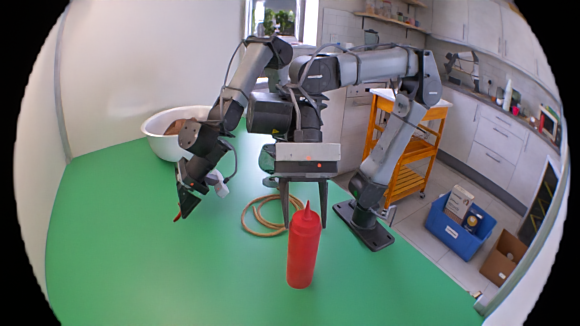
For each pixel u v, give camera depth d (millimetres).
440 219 1600
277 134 429
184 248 547
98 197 663
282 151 363
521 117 1655
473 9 1806
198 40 987
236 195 734
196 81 1079
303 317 423
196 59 1027
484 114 2022
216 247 561
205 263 517
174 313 398
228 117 587
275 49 623
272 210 687
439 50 2747
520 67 1560
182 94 1072
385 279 498
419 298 446
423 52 399
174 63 982
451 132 2454
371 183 540
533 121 1479
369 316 421
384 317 416
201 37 987
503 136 1868
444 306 417
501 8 1390
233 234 601
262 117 397
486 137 2064
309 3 2051
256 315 421
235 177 813
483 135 2093
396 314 419
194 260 521
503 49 1689
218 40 1036
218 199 713
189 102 1108
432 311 412
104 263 459
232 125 609
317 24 2068
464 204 1644
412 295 455
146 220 610
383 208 1847
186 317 396
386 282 491
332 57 386
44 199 507
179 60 987
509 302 255
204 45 1014
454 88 2234
